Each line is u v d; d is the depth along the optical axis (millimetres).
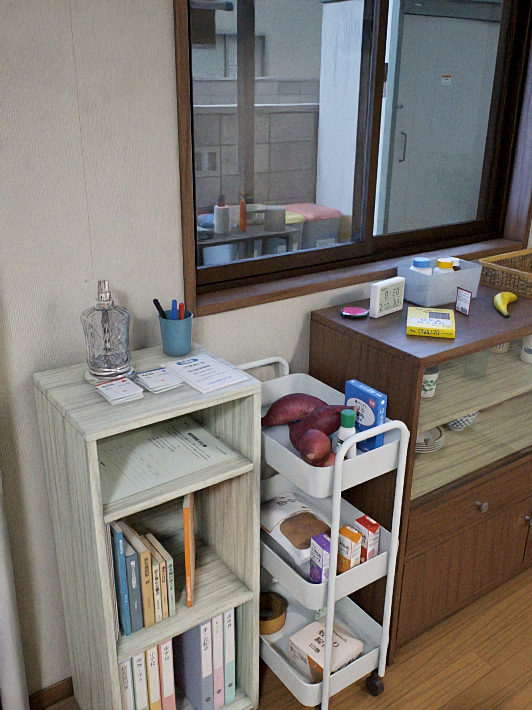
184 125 1382
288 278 1764
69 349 1404
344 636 1692
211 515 1617
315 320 1733
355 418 1516
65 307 1370
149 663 1448
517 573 2117
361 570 1501
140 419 1197
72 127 1267
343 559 1529
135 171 1366
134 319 1470
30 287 1316
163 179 1406
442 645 1858
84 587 1373
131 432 1509
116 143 1325
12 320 1316
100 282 1268
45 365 1385
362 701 1689
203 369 1376
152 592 1397
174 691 1517
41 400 1342
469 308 1704
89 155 1302
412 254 2020
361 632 1774
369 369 1600
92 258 1371
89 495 1204
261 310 1664
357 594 1834
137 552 1351
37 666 1611
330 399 1676
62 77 1230
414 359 1471
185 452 1428
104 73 1270
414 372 1480
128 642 1384
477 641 1873
